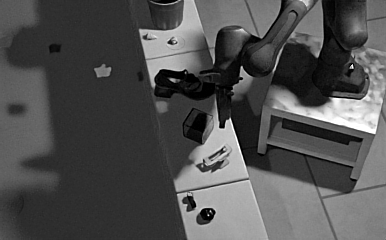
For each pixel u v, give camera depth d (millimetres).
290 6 1865
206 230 1983
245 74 3017
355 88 2442
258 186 2663
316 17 3219
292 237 2525
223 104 1959
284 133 2634
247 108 2900
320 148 2587
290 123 2601
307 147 2606
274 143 2640
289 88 2502
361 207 2593
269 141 2641
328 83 2446
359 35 2156
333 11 2226
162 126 2218
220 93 1994
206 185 2079
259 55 1877
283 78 2532
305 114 2427
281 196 2632
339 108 2439
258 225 1988
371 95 2470
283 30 1874
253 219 2000
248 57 1886
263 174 2696
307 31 3165
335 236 2525
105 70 2486
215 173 2102
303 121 2455
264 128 2576
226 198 2046
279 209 2598
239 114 2882
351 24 2151
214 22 3221
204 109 2256
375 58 2578
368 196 2621
